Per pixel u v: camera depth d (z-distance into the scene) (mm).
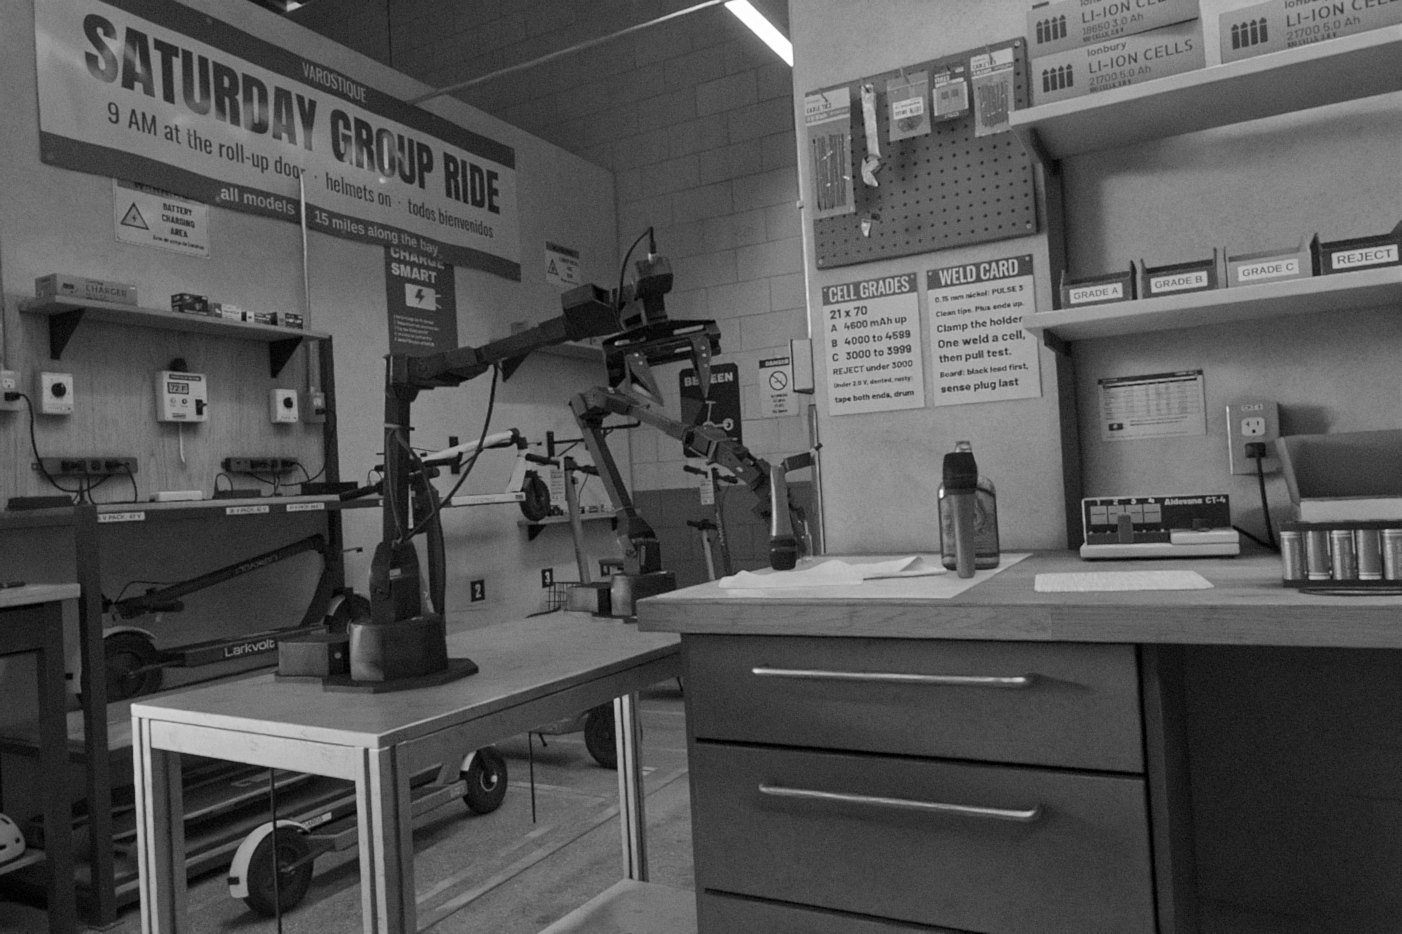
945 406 1903
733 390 5696
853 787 1249
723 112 5709
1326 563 1088
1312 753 1620
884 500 1963
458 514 4645
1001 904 1162
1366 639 961
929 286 1912
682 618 1329
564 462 3955
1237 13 1429
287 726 1102
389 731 1037
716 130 5732
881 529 1967
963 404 1886
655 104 5927
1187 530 1525
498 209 5041
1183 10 1458
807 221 2035
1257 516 1654
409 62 6876
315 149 4012
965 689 1180
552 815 3193
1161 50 1477
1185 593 1104
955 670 1185
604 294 1314
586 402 1867
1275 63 1395
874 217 1886
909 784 1214
